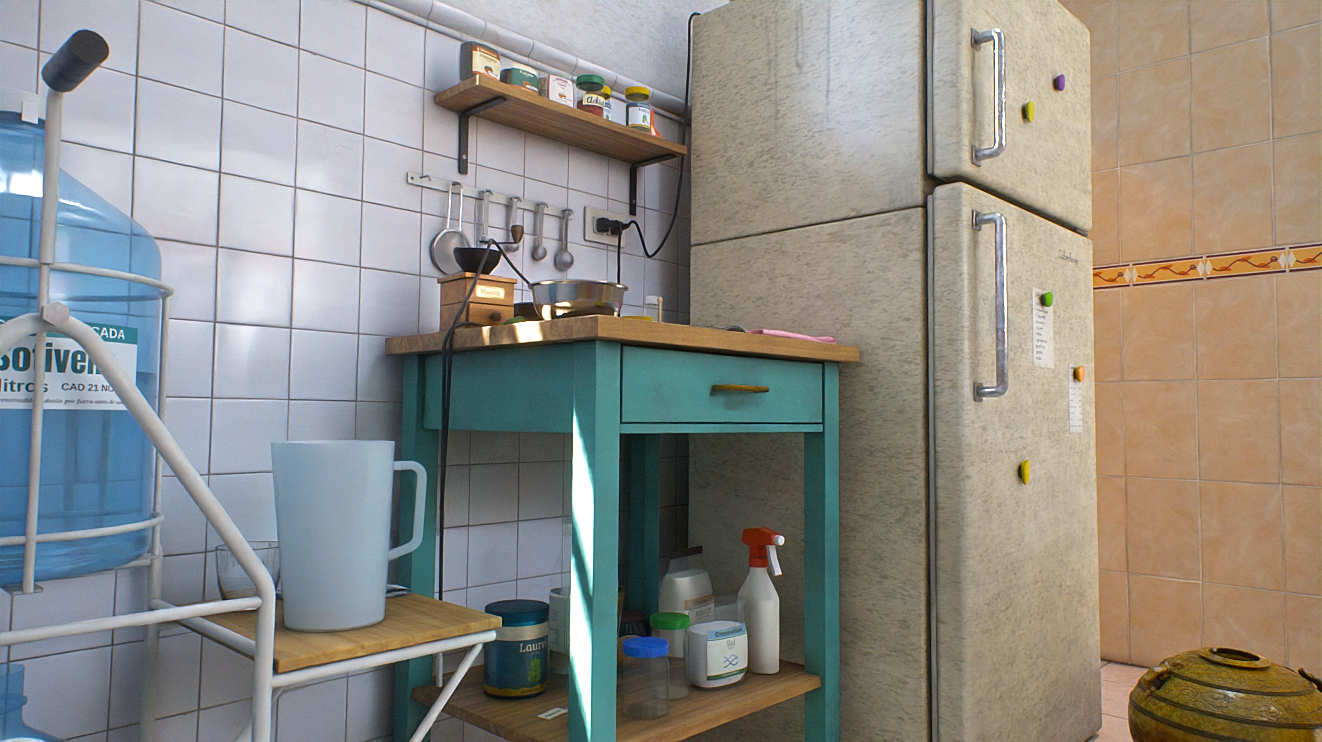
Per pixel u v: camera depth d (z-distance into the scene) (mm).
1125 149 2813
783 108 1710
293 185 1361
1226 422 2590
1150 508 2716
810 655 1497
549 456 1709
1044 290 1690
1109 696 2418
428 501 1427
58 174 825
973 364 1453
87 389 859
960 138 1457
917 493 1478
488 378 1303
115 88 1190
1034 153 1675
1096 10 2896
